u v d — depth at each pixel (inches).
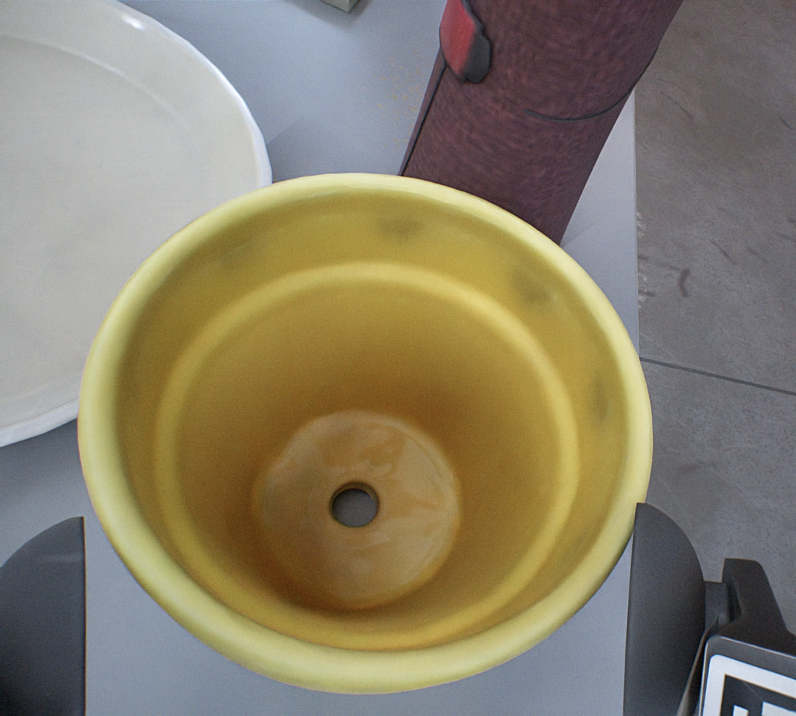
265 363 6.49
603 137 7.00
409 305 6.78
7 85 8.95
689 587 4.27
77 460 7.22
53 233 8.18
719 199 59.39
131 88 9.57
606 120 6.53
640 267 52.03
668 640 4.03
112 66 9.61
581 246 11.23
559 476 6.12
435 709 7.20
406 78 11.80
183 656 6.69
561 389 6.43
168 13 10.70
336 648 3.93
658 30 5.95
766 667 3.37
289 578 6.68
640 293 50.69
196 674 6.65
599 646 8.10
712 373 49.20
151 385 4.93
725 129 64.97
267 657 3.72
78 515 6.98
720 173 61.28
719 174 61.16
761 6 79.92
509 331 6.66
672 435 45.31
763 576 4.38
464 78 5.87
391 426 8.20
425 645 4.80
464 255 6.32
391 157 10.79
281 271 5.96
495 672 7.58
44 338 7.55
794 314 55.31
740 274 55.49
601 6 5.00
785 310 55.18
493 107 5.97
